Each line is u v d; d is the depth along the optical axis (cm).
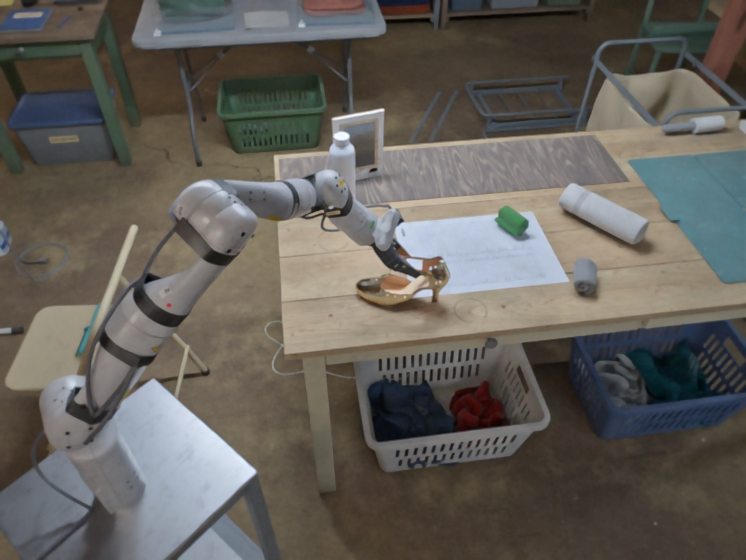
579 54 439.2
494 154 198.4
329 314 148.2
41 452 210.9
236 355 241.7
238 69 419.1
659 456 211.2
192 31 284.8
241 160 339.7
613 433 210.2
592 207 167.8
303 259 162.2
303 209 105.9
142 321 88.8
